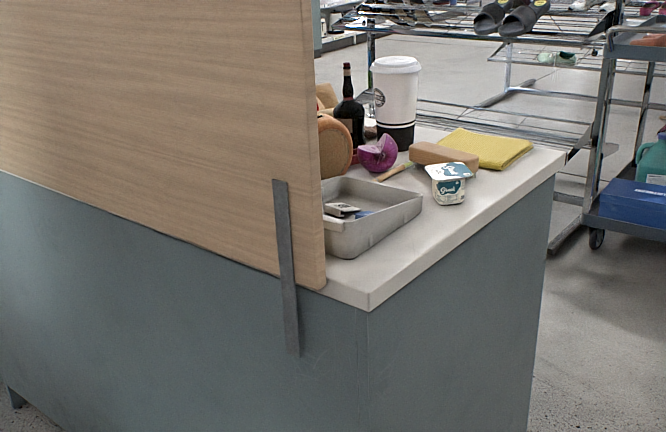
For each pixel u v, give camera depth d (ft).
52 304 4.774
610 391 6.185
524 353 4.376
